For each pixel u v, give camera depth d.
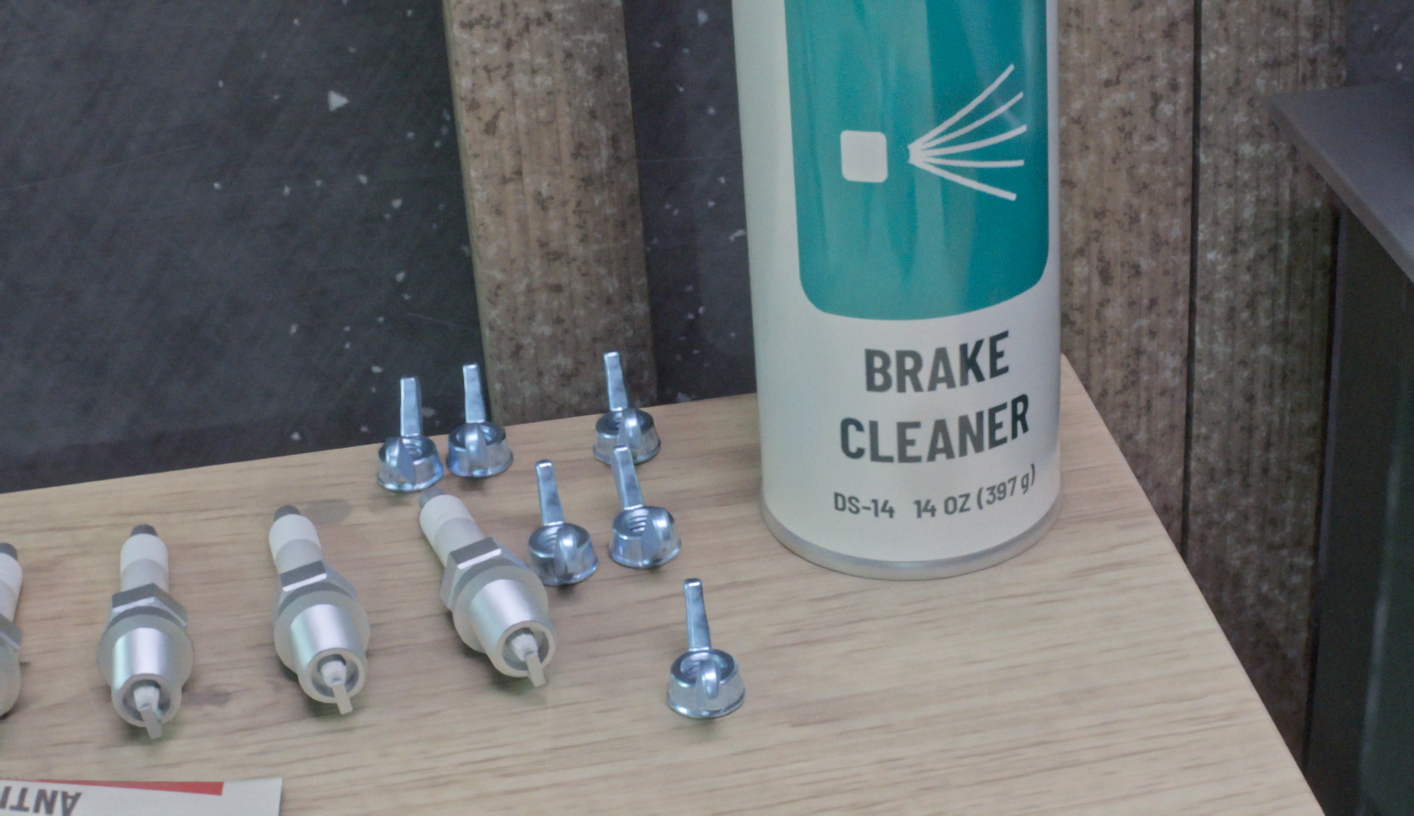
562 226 0.587
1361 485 0.588
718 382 0.715
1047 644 0.495
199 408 0.694
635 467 0.565
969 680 0.487
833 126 0.473
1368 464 0.581
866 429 0.503
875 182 0.476
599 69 0.569
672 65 0.666
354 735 0.484
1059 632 0.498
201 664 0.508
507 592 0.493
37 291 0.669
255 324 0.684
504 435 0.567
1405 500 0.571
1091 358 0.624
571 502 0.553
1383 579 0.582
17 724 0.492
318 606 0.493
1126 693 0.479
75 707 0.497
